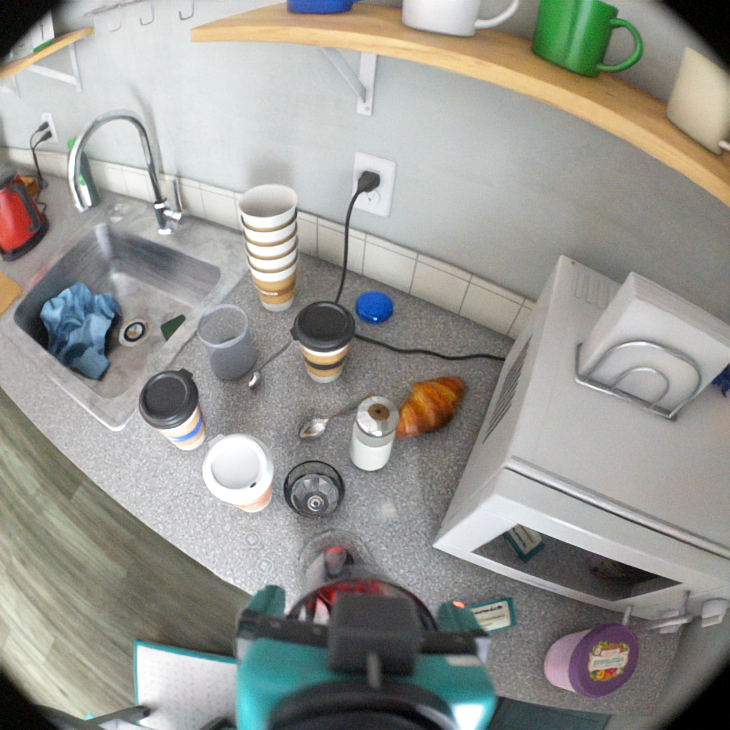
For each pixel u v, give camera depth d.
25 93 0.796
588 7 0.231
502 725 0.906
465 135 0.537
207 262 0.851
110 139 0.845
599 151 0.453
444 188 0.626
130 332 0.945
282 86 0.587
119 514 1.387
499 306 0.747
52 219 0.940
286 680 0.117
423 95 0.514
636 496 0.351
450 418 0.670
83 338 0.868
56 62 0.664
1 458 1.414
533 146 0.500
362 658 0.125
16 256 0.840
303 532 0.579
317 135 0.644
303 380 0.714
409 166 0.622
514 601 0.533
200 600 1.258
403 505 0.611
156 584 1.265
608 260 0.572
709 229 0.428
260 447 0.515
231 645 1.180
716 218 0.409
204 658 1.032
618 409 0.405
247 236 0.644
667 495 0.351
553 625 0.508
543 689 0.449
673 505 0.344
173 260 0.902
